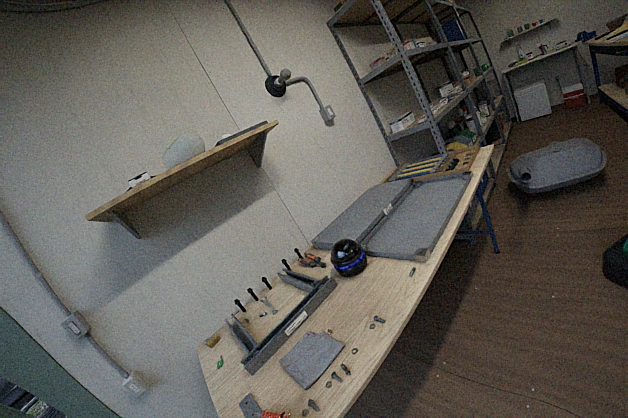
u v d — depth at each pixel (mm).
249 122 1090
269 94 1168
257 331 770
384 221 1024
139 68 819
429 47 1513
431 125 1391
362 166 1527
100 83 731
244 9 1119
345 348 534
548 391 605
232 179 1019
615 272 716
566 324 771
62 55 637
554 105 2957
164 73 878
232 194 1013
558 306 871
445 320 1225
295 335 663
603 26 2025
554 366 666
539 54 2745
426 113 1371
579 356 628
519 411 613
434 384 939
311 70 1351
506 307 1068
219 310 928
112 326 692
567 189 1467
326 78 1417
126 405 653
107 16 732
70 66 659
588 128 1889
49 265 594
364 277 755
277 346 640
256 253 1051
